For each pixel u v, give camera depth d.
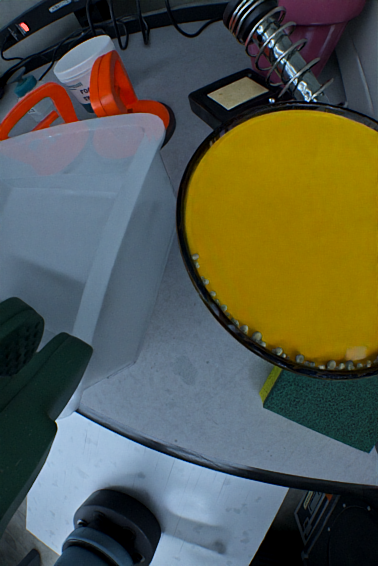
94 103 0.148
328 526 0.437
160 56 0.275
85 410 0.194
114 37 0.336
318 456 0.135
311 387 0.124
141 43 0.304
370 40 0.106
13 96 0.411
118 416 0.184
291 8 0.103
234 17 0.099
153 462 0.277
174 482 0.263
